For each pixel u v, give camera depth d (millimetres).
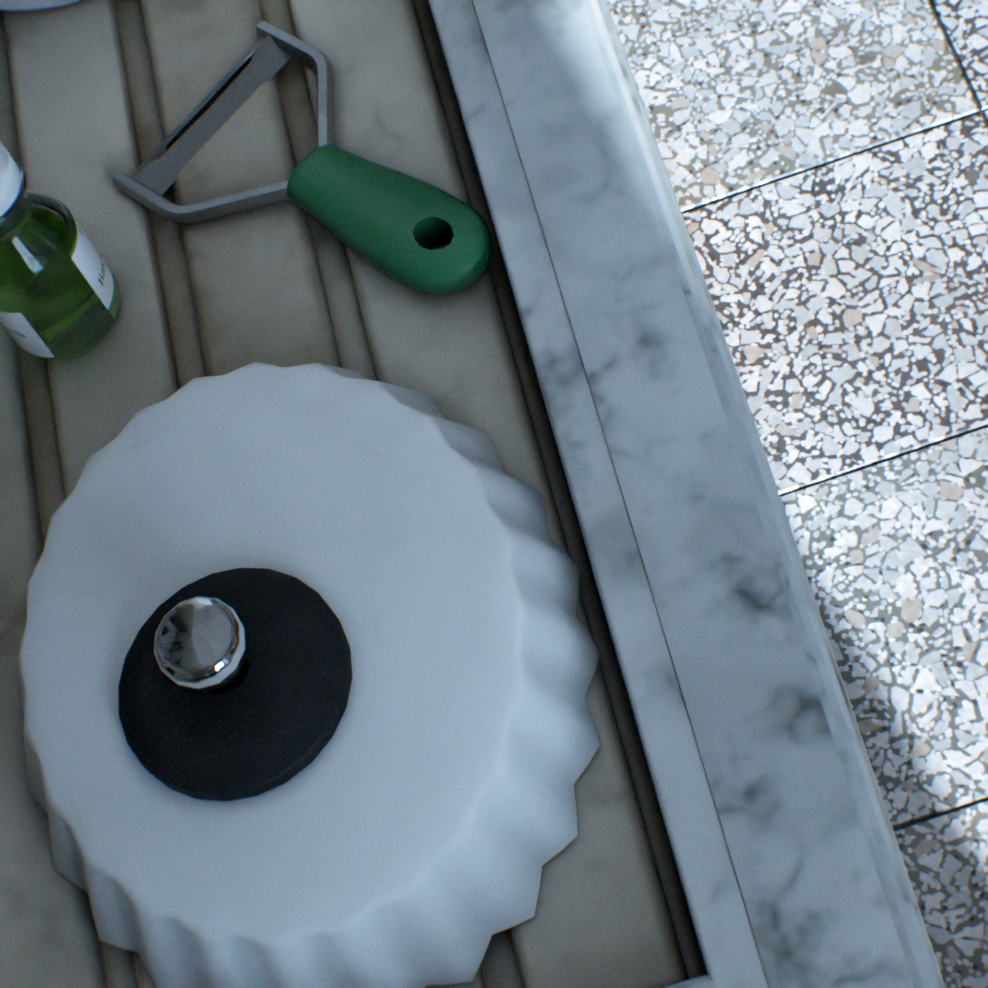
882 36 1627
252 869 447
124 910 464
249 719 453
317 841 446
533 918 457
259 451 496
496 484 486
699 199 1597
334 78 583
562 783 464
